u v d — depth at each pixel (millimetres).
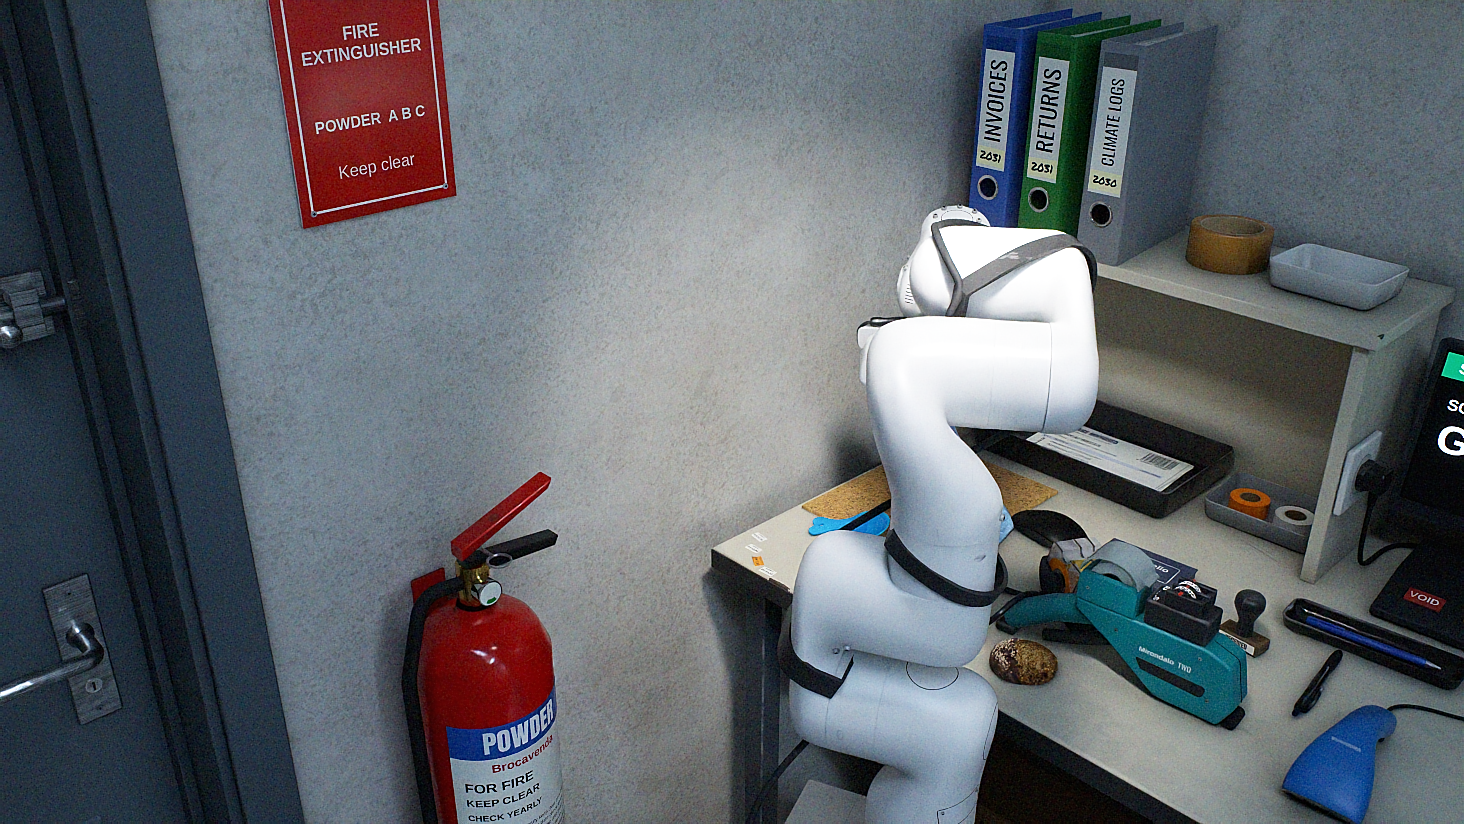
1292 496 1681
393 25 1119
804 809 1332
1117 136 1526
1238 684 1270
